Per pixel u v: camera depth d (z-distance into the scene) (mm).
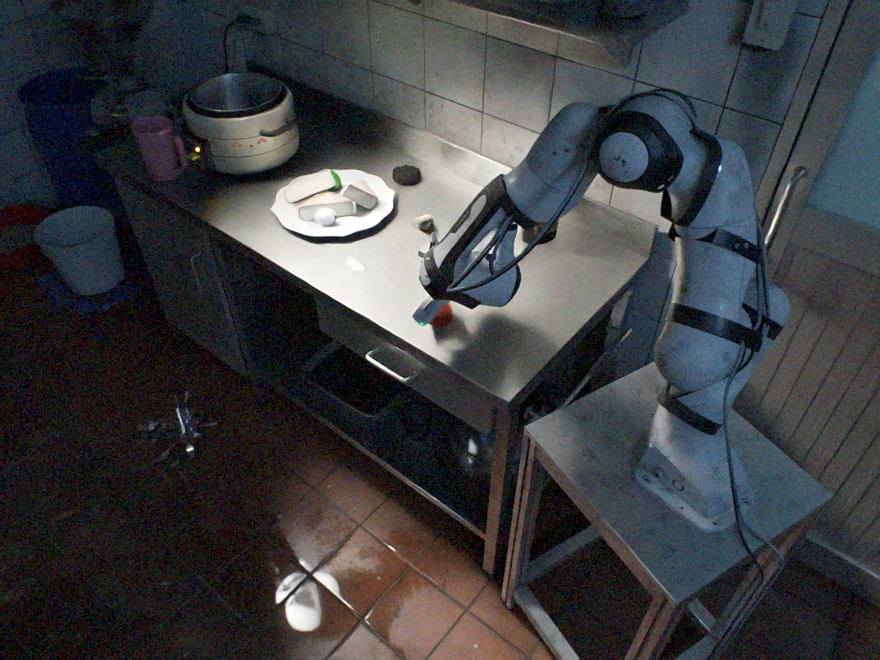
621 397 1405
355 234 1742
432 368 1456
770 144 1373
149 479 2143
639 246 1679
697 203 929
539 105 1676
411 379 1522
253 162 1881
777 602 1874
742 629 1823
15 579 1905
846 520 1779
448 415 2029
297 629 1810
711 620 1696
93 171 2868
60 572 1921
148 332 2626
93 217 2558
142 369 2483
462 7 1666
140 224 2119
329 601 1866
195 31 2444
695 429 1146
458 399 1483
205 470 2170
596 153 928
